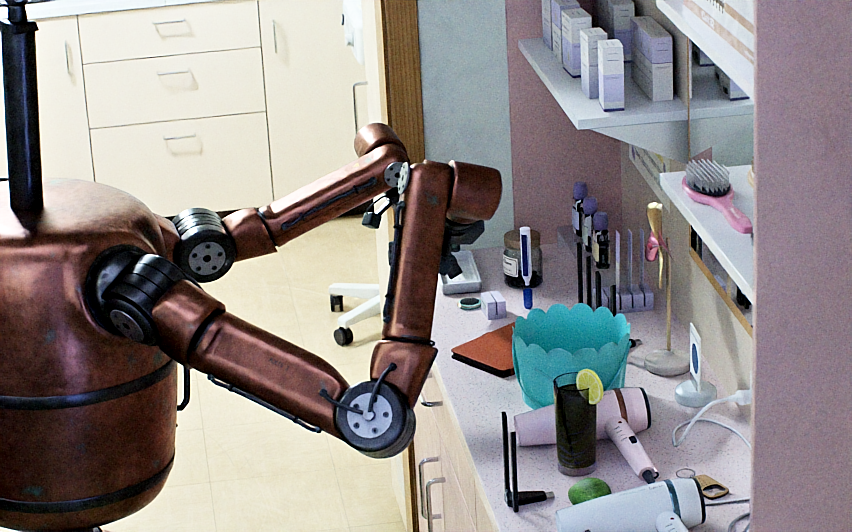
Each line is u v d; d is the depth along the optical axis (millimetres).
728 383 3417
